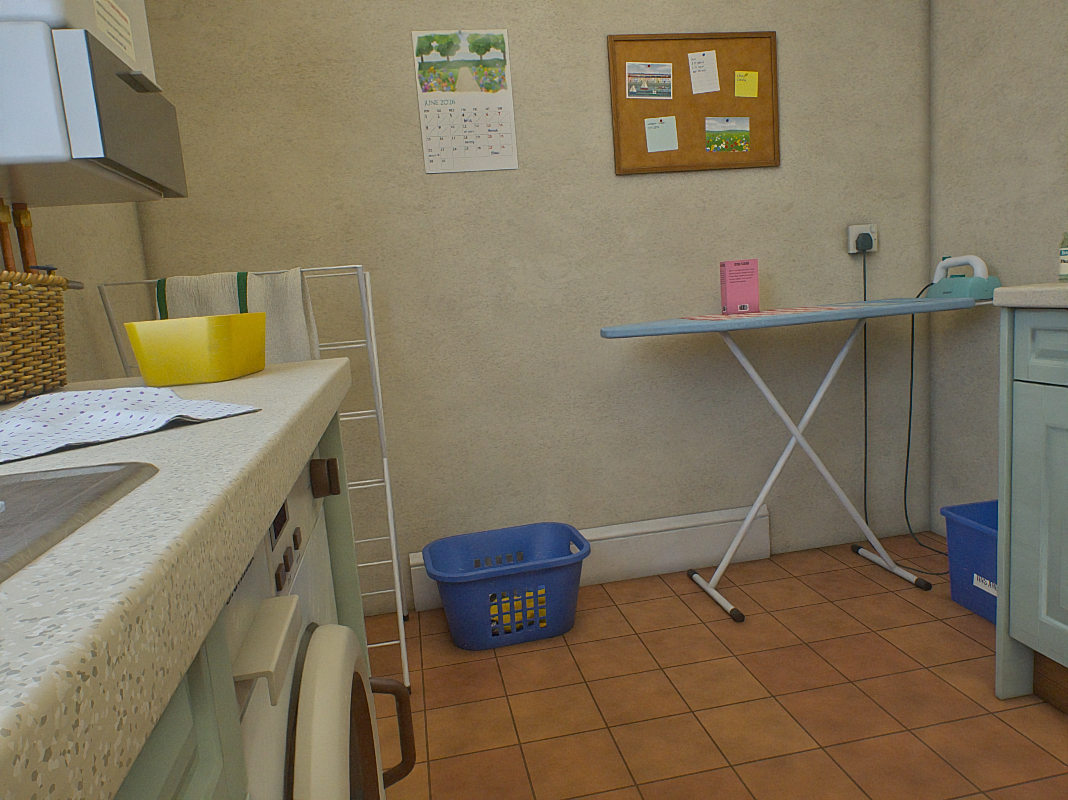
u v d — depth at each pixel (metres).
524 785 1.462
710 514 2.479
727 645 1.950
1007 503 1.547
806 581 2.309
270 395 0.611
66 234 1.583
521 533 2.292
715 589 2.305
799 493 2.539
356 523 2.271
